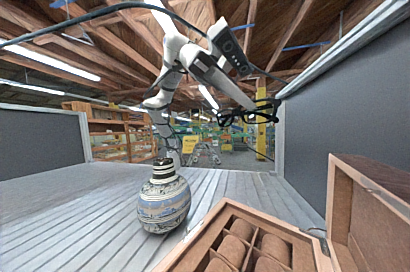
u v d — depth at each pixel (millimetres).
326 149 360
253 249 246
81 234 339
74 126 1079
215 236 272
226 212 350
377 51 226
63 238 329
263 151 2767
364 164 156
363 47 250
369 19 206
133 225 367
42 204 488
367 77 244
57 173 861
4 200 524
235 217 339
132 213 421
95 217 406
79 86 3917
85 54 2097
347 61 287
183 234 335
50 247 306
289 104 603
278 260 222
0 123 741
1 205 488
